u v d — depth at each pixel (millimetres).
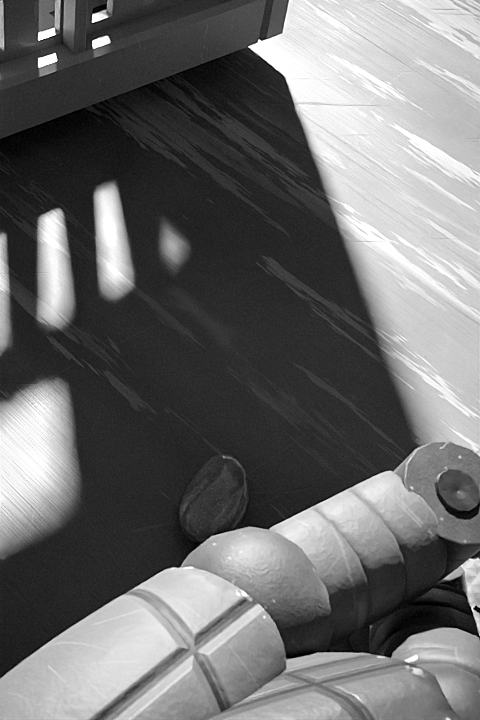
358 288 341
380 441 303
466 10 453
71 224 343
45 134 370
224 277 337
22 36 337
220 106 391
